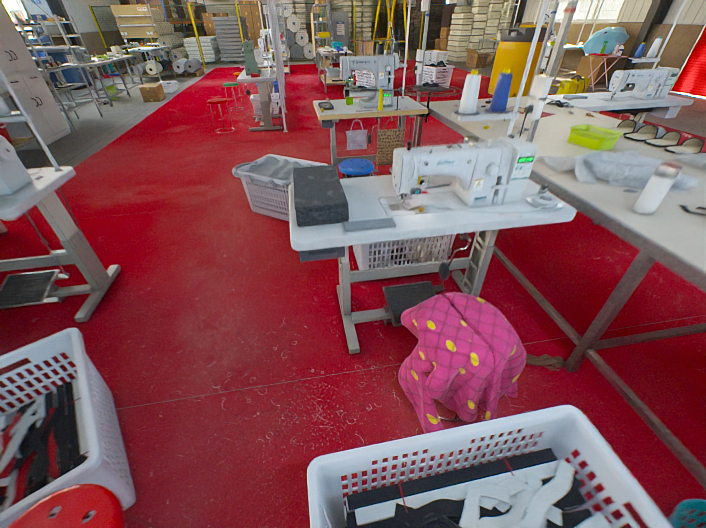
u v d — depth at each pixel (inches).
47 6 355.43
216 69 462.03
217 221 110.74
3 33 163.58
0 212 55.69
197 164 155.33
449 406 51.70
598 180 60.49
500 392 51.30
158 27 446.34
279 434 53.41
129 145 181.40
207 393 59.56
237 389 60.13
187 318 74.72
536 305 76.15
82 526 29.80
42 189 62.91
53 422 47.53
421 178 63.63
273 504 45.72
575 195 55.72
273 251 95.79
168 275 87.55
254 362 64.79
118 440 51.36
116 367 64.40
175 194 128.67
